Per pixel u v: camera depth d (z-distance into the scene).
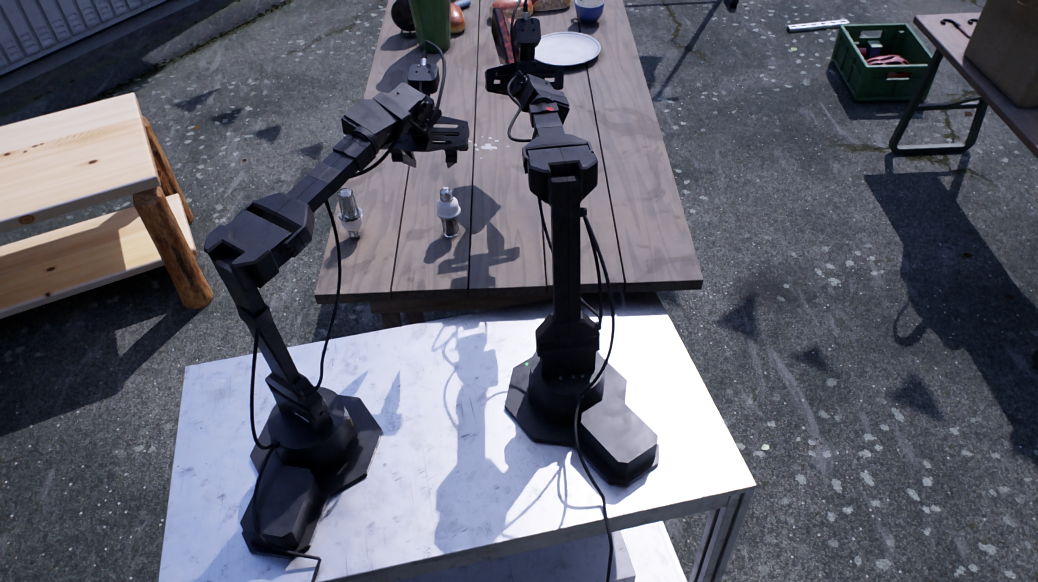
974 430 1.991
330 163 1.009
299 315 2.429
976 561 1.736
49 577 1.821
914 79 3.091
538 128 1.148
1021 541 1.765
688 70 3.456
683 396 1.272
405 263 1.472
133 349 2.356
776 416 2.055
